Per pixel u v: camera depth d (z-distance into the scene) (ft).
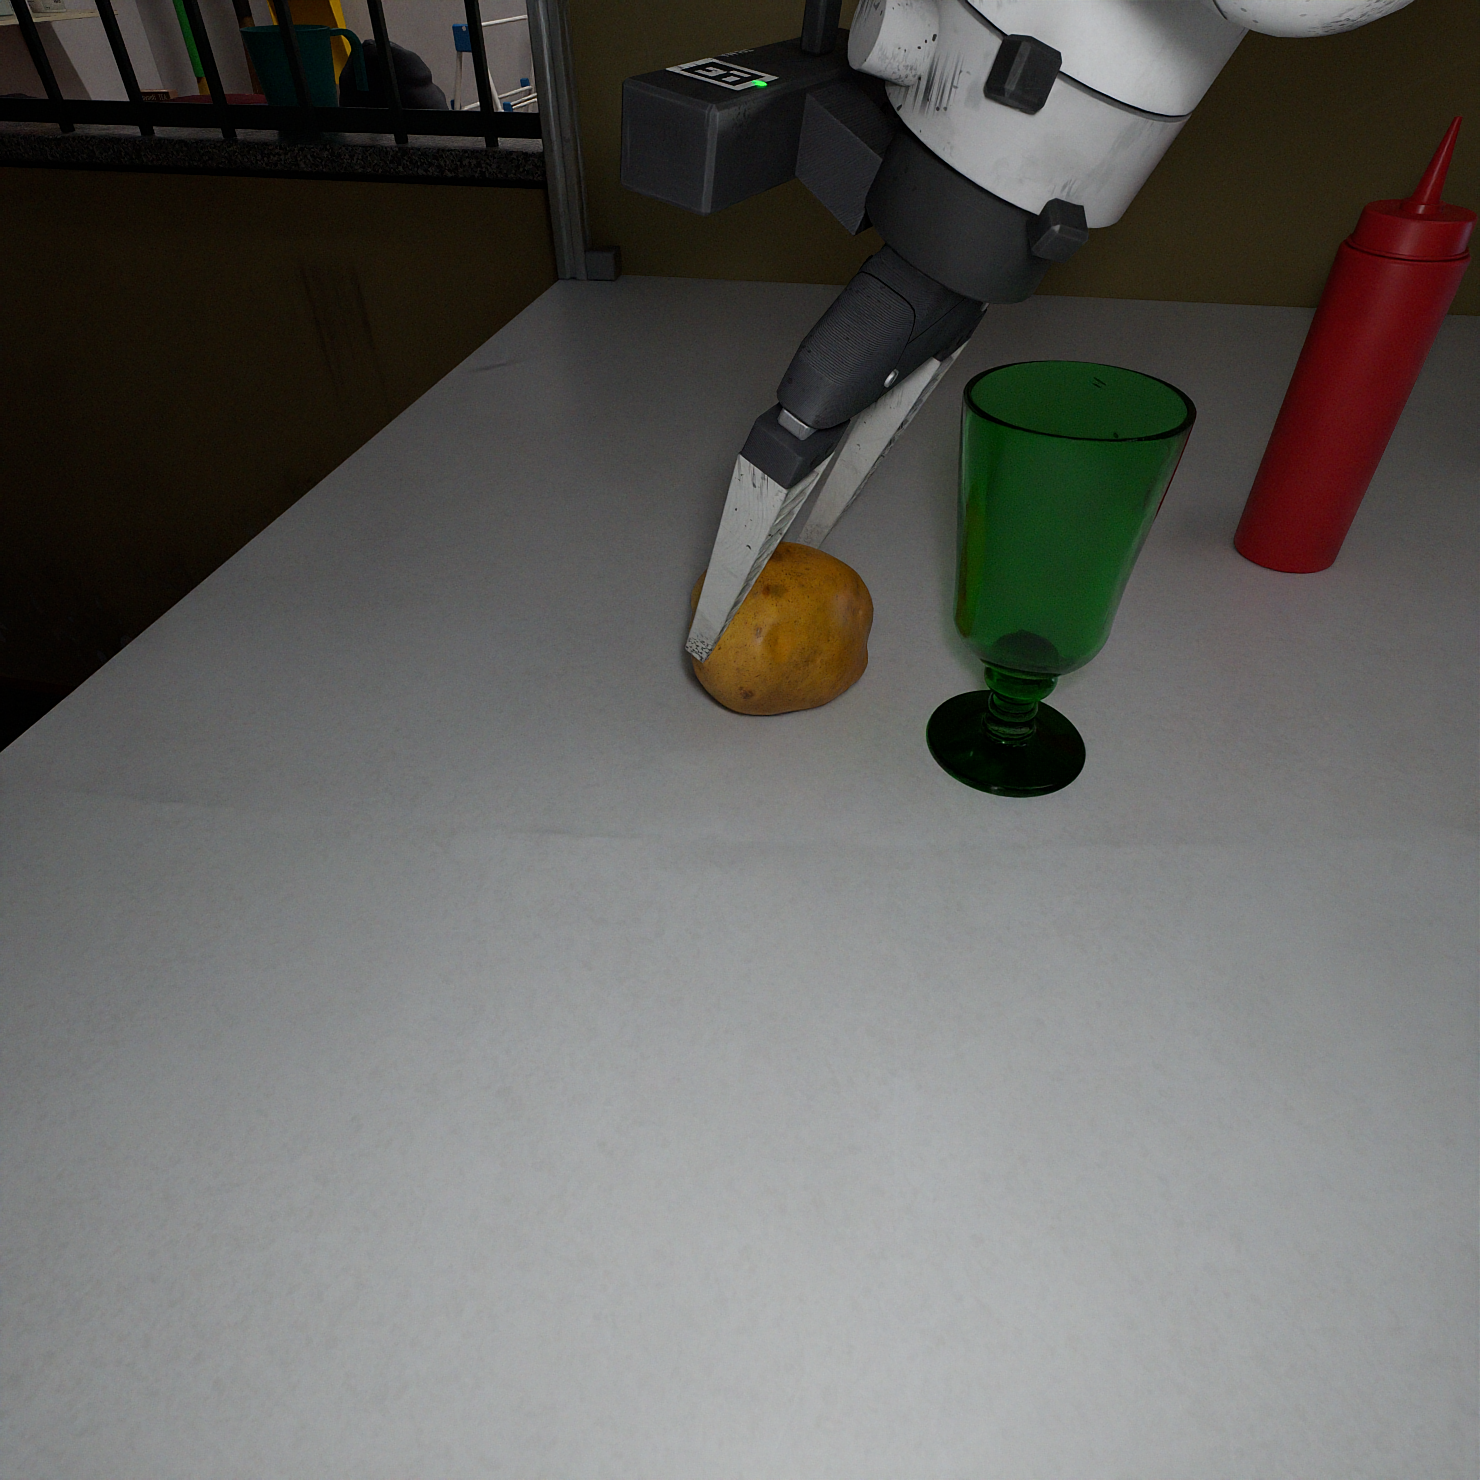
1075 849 1.202
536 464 2.073
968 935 1.099
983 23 0.732
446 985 1.049
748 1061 0.978
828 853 1.198
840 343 0.857
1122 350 2.623
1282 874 1.169
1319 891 1.148
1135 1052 0.984
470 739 1.369
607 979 1.055
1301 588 1.675
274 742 1.365
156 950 1.087
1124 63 0.711
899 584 1.689
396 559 1.762
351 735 1.376
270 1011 1.025
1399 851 1.197
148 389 4.812
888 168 0.876
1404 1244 0.840
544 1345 0.782
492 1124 0.927
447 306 4.220
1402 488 1.972
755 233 3.063
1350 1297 0.808
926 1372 0.767
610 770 1.317
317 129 3.717
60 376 4.872
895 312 0.862
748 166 0.864
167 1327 0.793
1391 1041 0.993
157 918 1.122
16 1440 0.734
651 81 0.815
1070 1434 0.735
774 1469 0.719
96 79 9.822
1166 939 1.094
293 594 1.670
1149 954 1.078
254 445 4.893
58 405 4.988
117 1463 0.723
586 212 3.088
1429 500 1.931
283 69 3.770
